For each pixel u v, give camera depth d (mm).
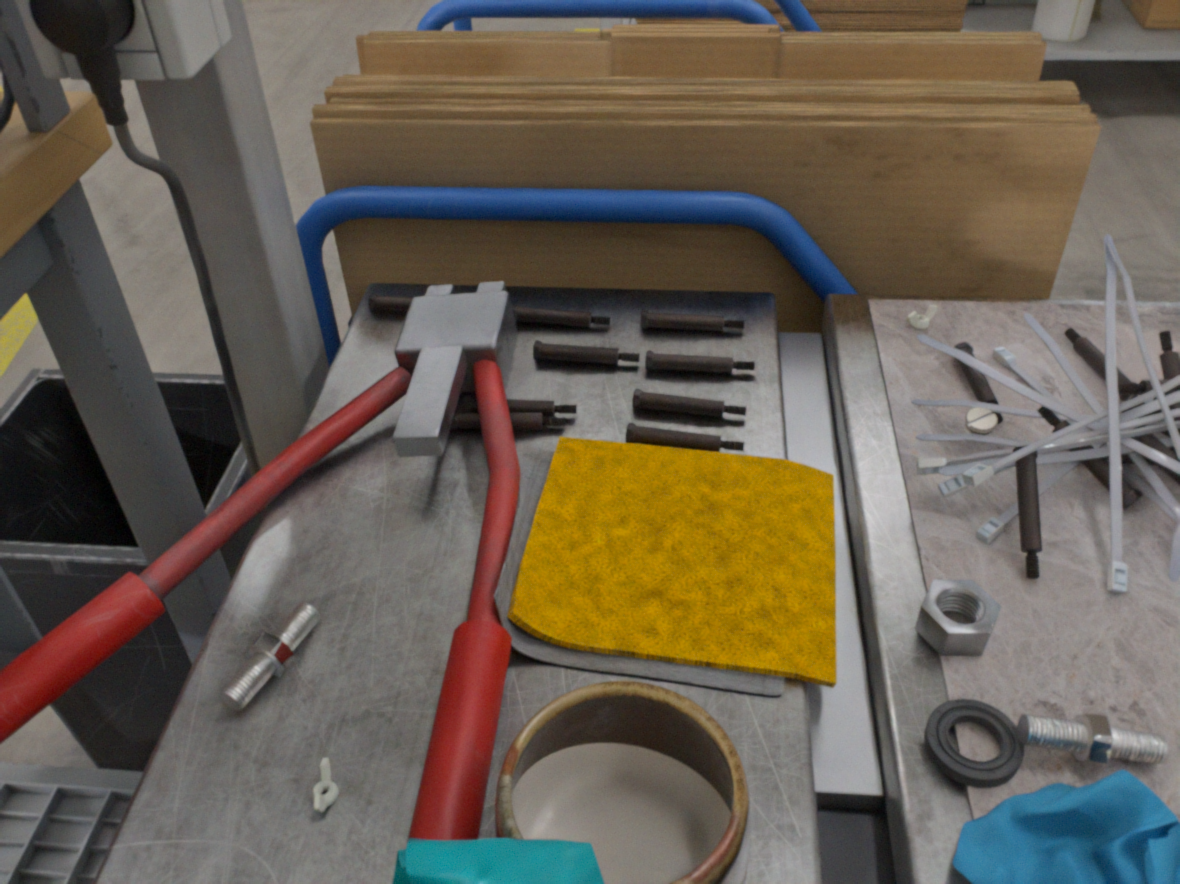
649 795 404
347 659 467
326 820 408
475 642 435
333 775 423
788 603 477
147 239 2302
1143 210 2262
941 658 455
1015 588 483
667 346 641
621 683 381
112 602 481
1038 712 433
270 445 716
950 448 558
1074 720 419
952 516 520
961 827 398
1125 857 372
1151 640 459
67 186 590
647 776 410
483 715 413
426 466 564
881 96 688
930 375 607
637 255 735
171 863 397
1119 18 2607
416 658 467
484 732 409
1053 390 593
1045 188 674
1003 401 587
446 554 514
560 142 685
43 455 1170
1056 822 385
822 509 529
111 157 2624
